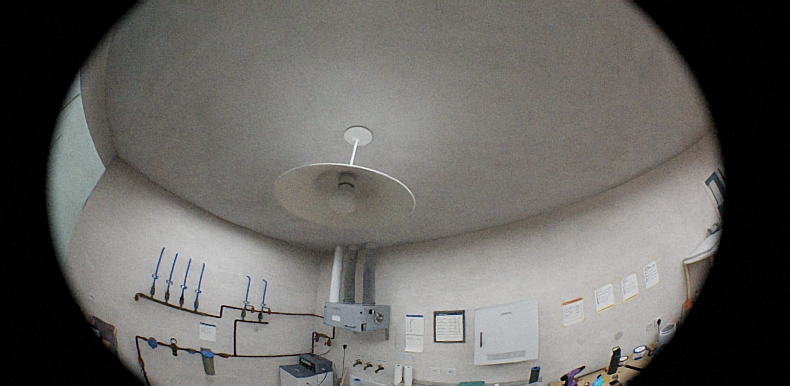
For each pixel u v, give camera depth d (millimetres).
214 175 773
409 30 284
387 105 488
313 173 368
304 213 465
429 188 861
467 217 1156
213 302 896
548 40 221
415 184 834
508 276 1041
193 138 530
